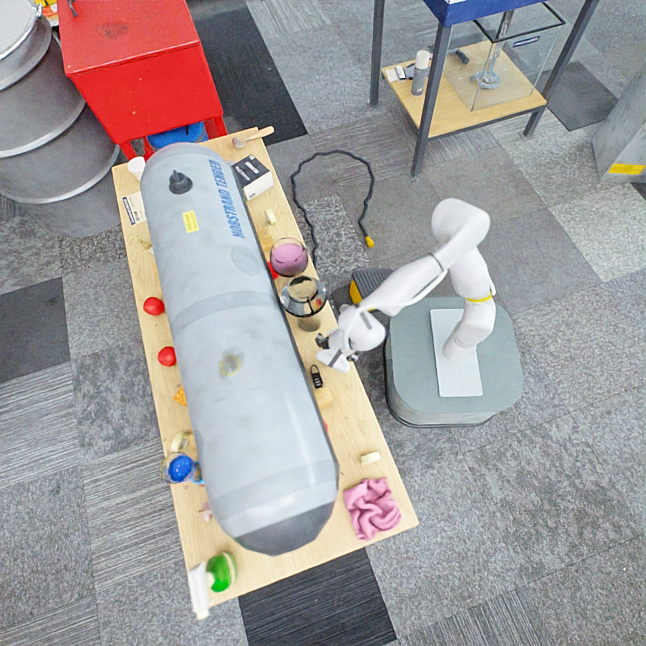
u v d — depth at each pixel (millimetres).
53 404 1753
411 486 1576
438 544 1492
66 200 1880
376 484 1041
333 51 2659
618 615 1388
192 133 1766
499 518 1521
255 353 916
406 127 2357
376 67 2199
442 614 1405
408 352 1482
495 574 1448
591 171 2181
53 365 1827
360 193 2169
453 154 2261
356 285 1776
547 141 2278
